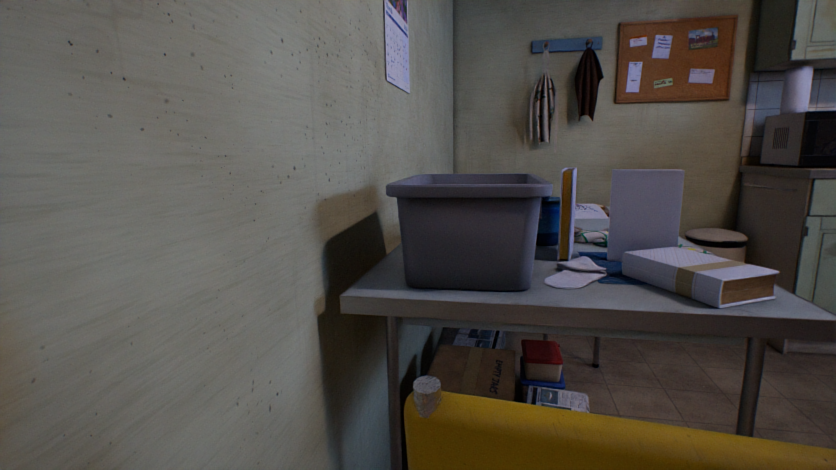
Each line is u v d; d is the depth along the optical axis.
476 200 0.756
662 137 2.550
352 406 1.007
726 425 1.570
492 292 0.791
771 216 2.214
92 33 0.360
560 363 1.629
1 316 0.299
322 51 0.807
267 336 0.638
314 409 0.803
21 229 0.310
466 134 2.766
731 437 0.267
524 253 0.768
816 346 2.096
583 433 0.281
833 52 2.049
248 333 0.591
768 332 0.657
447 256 0.790
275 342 0.661
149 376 0.426
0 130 0.296
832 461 0.246
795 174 2.009
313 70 0.771
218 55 0.518
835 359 2.039
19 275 0.309
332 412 0.889
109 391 0.383
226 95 0.534
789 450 0.255
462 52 2.678
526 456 0.294
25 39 0.310
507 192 0.727
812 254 1.978
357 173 1.010
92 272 0.365
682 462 0.262
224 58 0.529
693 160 2.541
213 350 0.520
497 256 0.776
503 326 0.807
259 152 0.608
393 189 0.762
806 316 0.654
